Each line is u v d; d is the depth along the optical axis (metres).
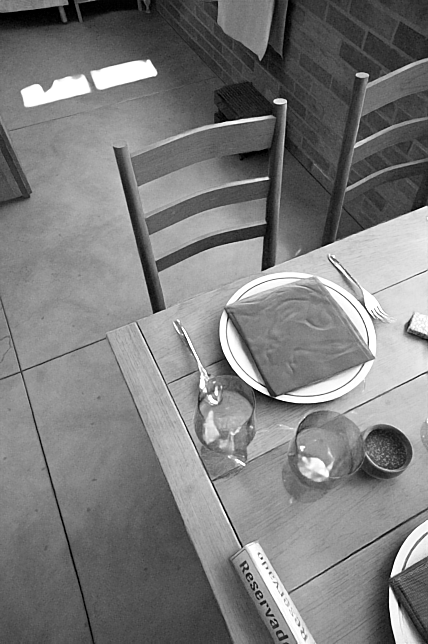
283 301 0.771
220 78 2.698
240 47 2.334
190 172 2.184
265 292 0.784
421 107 1.456
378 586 0.559
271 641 0.528
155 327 0.777
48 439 1.429
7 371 1.567
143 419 0.681
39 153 2.267
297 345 0.721
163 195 2.091
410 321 0.771
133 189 0.856
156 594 1.190
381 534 0.592
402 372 0.726
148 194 2.094
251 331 0.737
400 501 0.615
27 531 1.277
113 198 2.078
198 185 2.130
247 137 0.901
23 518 1.297
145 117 2.447
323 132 1.962
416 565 0.548
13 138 2.338
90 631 1.151
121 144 0.794
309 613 0.543
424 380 0.719
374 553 0.579
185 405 0.694
